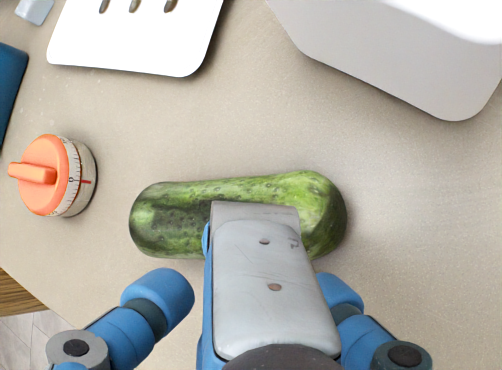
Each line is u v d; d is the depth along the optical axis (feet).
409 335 0.783
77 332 0.377
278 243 0.270
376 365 0.388
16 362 5.258
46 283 1.135
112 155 1.071
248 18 0.966
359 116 0.858
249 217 0.314
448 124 0.791
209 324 0.216
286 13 0.627
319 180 0.738
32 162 0.992
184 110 1.004
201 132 0.982
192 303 0.531
